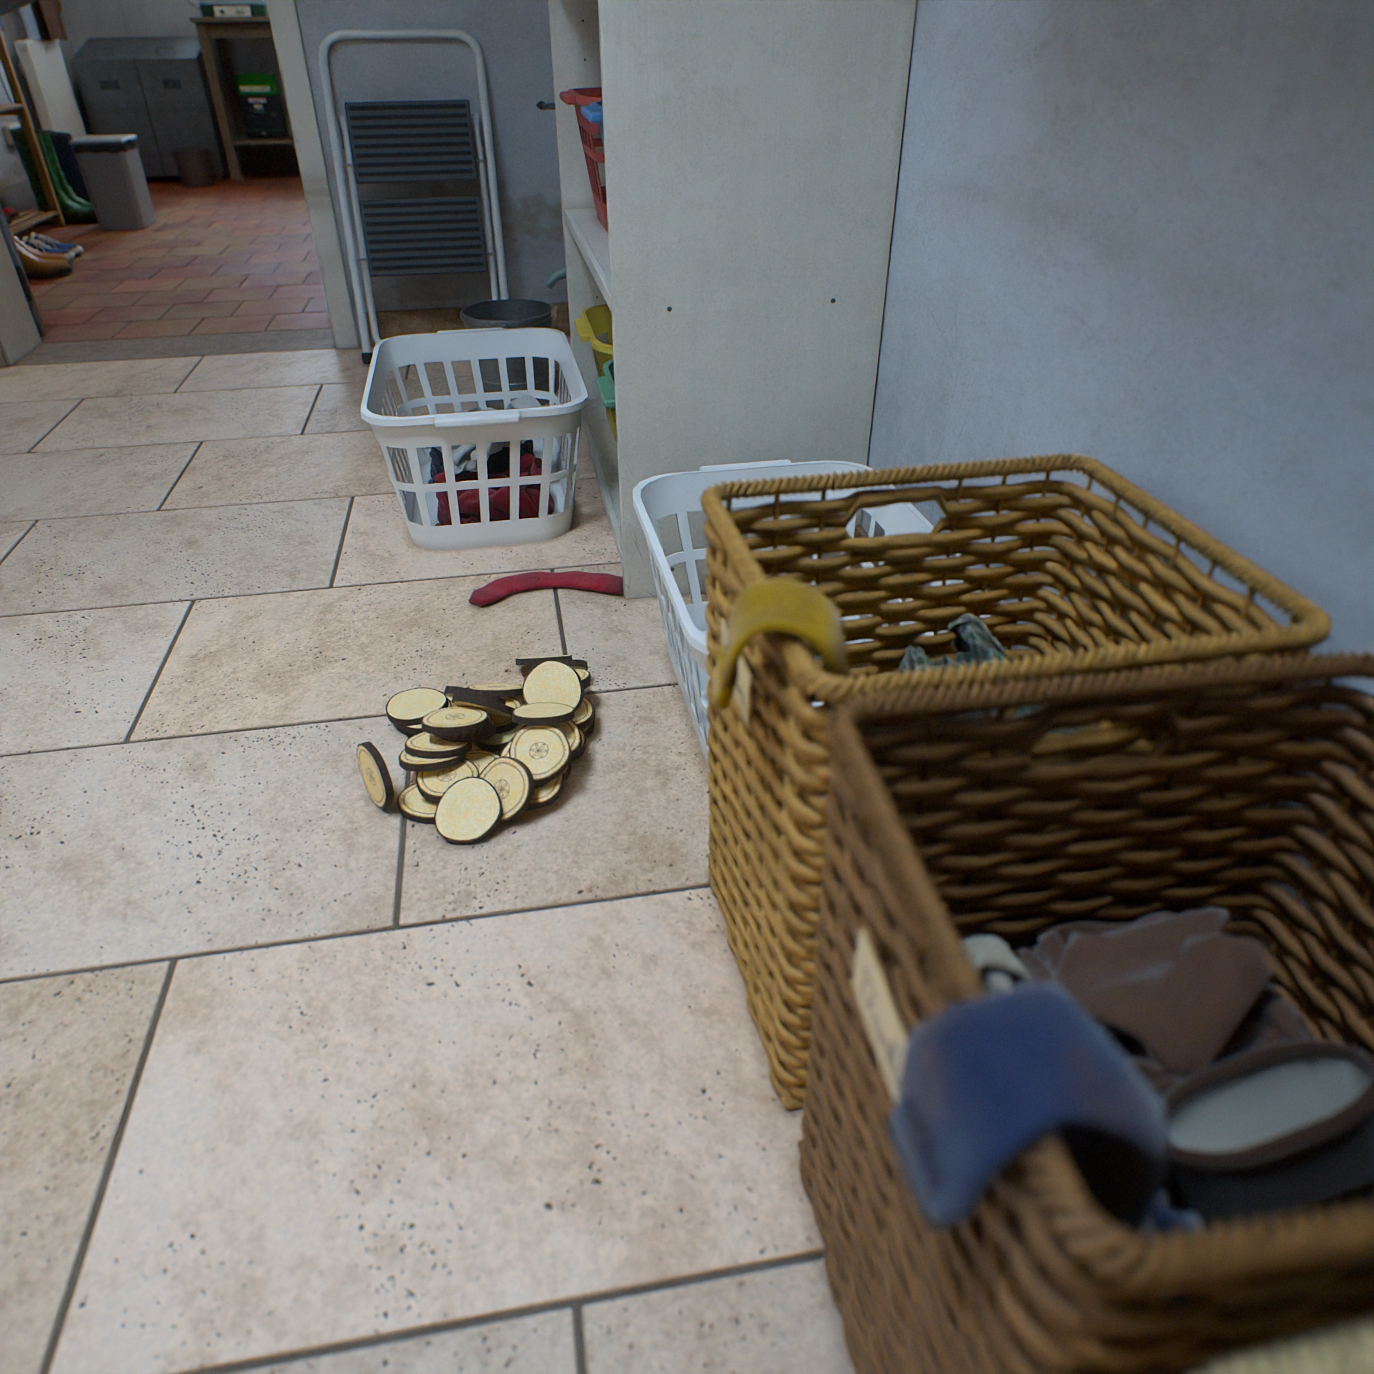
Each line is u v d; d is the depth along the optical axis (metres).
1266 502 0.740
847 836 0.551
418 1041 0.915
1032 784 0.628
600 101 1.559
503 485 1.714
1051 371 1.012
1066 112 0.938
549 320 2.359
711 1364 0.692
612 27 1.176
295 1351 0.703
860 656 0.980
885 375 1.452
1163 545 0.802
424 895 1.069
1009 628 0.990
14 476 2.092
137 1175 0.810
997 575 0.951
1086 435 0.962
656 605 1.600
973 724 0.596
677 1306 0.723
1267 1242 0.317
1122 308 0.885
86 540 1.824
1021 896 0.685
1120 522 0.854
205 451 2.206
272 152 6.552
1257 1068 0.529
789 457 1.527
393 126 2.555
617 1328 0.711
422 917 1.043
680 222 1.310
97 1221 0.780
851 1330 0.670
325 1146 0.830
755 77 1.232
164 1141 0.835
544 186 2.775
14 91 4.473
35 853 1.129
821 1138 0.716
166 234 4.578
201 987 0.969
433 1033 0.922
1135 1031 0.571
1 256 2.798
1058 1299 0.352
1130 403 0.889
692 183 1.286
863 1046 0.569
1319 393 0.682
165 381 2.652
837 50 1.231
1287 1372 0.287
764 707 0.717
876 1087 0.554
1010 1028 0.369
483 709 1.260
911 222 1.306
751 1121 0.845
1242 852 0.694
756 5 1.189
